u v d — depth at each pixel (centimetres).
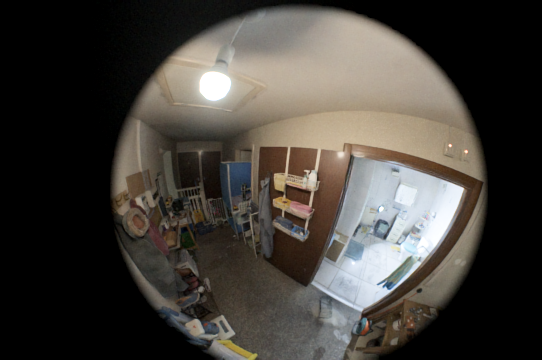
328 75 32.8
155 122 44.8
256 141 153.8
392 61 12.9
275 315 80.8
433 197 160.1
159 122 49.4
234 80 34.8
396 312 43.0
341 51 17.3
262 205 107.7
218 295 84.1
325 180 81.1
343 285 130.5
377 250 206.7
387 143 54.3
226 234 209.7
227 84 12.1
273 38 13.7
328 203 83.8
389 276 72.5
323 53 20.1
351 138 70.1
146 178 52.5
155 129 60.3
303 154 86.0
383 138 55.3
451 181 28.7
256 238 158.7
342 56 19.6
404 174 213.6
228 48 7.3
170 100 28.2
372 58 15.8
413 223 205.7
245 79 35.3
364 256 192.4
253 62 24.8
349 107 59.8
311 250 104.5
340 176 74.2
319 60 24.2
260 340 45.2
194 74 19.7
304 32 11.5
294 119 99.9
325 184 81.8
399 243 216.2
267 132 132.3
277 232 127.4
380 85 28.1
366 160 143.3
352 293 113.9
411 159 44.8
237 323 57.8
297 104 69.7
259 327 60.9
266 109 81.2
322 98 56.0
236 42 12.3
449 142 23.7
